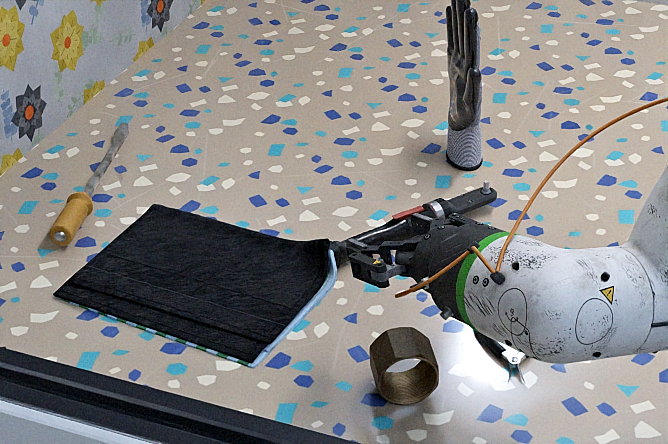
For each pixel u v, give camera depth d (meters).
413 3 2.336
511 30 2.234
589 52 2.158
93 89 2.097
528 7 2.305
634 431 1.432
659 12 2.268
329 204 1.820
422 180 1.861
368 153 1.926
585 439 1.425
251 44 2.230
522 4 2.316
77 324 1.624
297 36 2.248
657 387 1.489
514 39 2.207
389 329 1.485
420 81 2.100
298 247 1.701
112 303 1.643
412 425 1.454
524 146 1.925
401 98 2.057
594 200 1.803
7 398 0.561
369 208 1.808
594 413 1.458
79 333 1.609
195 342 1.578
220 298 1.634
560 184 1.839
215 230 1.754
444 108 2.026
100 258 1.714
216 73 2.149
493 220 1.773
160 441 0.536
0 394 0.563
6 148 1.917
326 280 1.665
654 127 1.955
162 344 1.586
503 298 1.251
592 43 2.184
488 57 2.158
